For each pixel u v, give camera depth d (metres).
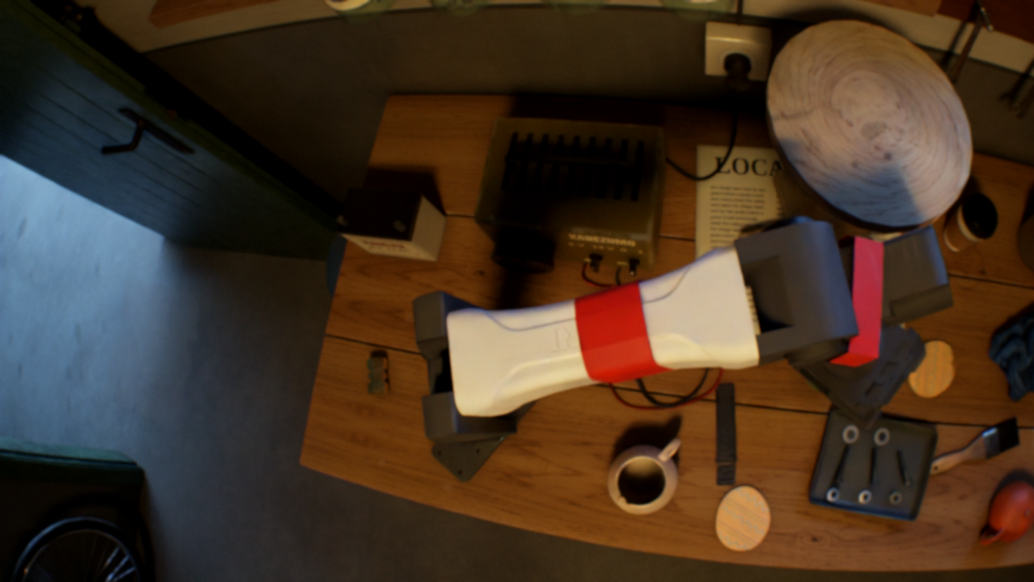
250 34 0.867
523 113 0.927
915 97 0.416
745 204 0.790
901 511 0.612
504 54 0.836
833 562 0.626
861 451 0.655
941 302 0.296
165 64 0.995
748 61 0.655
